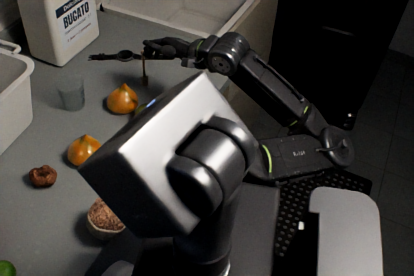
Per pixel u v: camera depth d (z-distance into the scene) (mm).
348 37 1908
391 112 2441
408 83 2649
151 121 329
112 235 759
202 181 317
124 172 317
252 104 1981
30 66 899
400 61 2778
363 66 1984
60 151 943
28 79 909
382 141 2271
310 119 850
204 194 320
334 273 426
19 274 732
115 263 1049
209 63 841
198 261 427
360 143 2251
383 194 2021
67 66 1155
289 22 1971
